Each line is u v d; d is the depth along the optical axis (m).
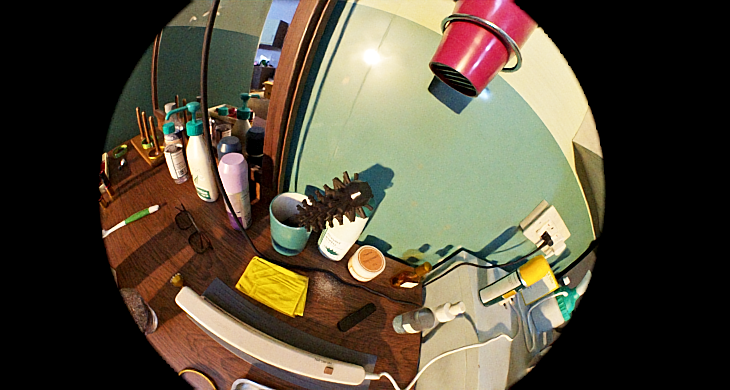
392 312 0.258
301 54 0.151
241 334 0.112
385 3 0.116
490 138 0.180
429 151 0.222
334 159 0.272
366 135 0.235
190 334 0.104
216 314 0.110
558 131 0.121
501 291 0.168
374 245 0.371
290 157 0.292
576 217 0.162
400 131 0.218
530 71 0.101
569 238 0.192
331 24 0.148
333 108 0.222
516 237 0.251
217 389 0.062
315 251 0.306
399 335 0.224
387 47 0.155
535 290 0.209
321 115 0.233
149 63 0.159
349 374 0.131
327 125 0.240
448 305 0.174
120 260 0.084
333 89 0.206
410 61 0.159
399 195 0.278
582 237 0.168
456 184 0.236
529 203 0.204
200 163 0.211
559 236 0.176
